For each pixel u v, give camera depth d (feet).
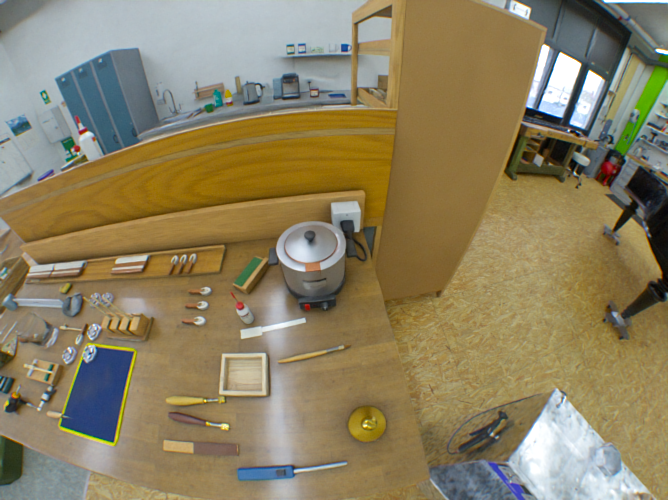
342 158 1.966
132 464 0.770
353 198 2.124
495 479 1.414
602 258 5.432
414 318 4.582
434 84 1.851
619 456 0.607
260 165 1.892
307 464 0.967
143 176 1.696
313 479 0.900
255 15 5.427
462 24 1.411
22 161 4.461
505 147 2.407
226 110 6.336
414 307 4.771
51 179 1.364
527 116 8.184
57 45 3.609
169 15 4.614
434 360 3.893
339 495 0.831
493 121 2.150
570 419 0.947
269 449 1.019
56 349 1.184
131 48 4.674
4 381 0.774
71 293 1.662
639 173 4.024
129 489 1.771
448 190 2.813
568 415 0.961
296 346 1.541
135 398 1.100
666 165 6.282
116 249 2.057
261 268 1.947
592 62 6.392
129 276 1.865
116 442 0.837
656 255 2.542
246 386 1.297
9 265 2.017
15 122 3.880
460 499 1.392
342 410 1.221
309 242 1.622
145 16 4.339
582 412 2.489
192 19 4.971
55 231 1.781
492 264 5.537
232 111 6.135
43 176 1.451
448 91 1.903
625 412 2.141
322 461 0.983
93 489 1.551
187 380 1.280
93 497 1.460
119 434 0.883
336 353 1.508
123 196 1.771
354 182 2.156
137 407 1.057
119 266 1.899
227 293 1.845
